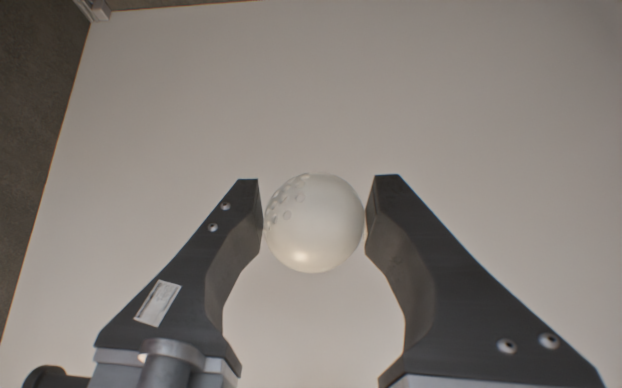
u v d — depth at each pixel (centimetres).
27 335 42.0
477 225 28.1
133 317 8.6
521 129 27.9
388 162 31.0
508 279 26.9
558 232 26.3
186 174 37.6
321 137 33.3
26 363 41.5
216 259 9.7
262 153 35.0
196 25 39.8
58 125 44.2
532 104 27.9
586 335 25.0
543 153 27.2
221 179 36.2
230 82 37.3
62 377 8.8
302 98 34.4
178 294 8.9
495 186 28.0
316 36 34.8
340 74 33.5
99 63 43.9
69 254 41.5
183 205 37.3
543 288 26.1
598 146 26.2
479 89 29.3
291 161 33.9
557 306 25.7
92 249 40.5
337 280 31.1
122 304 38.2
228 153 36.3
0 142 37.7
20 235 42.6
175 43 40.4
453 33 30.6
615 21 26.8
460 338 7.0
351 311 30.4
